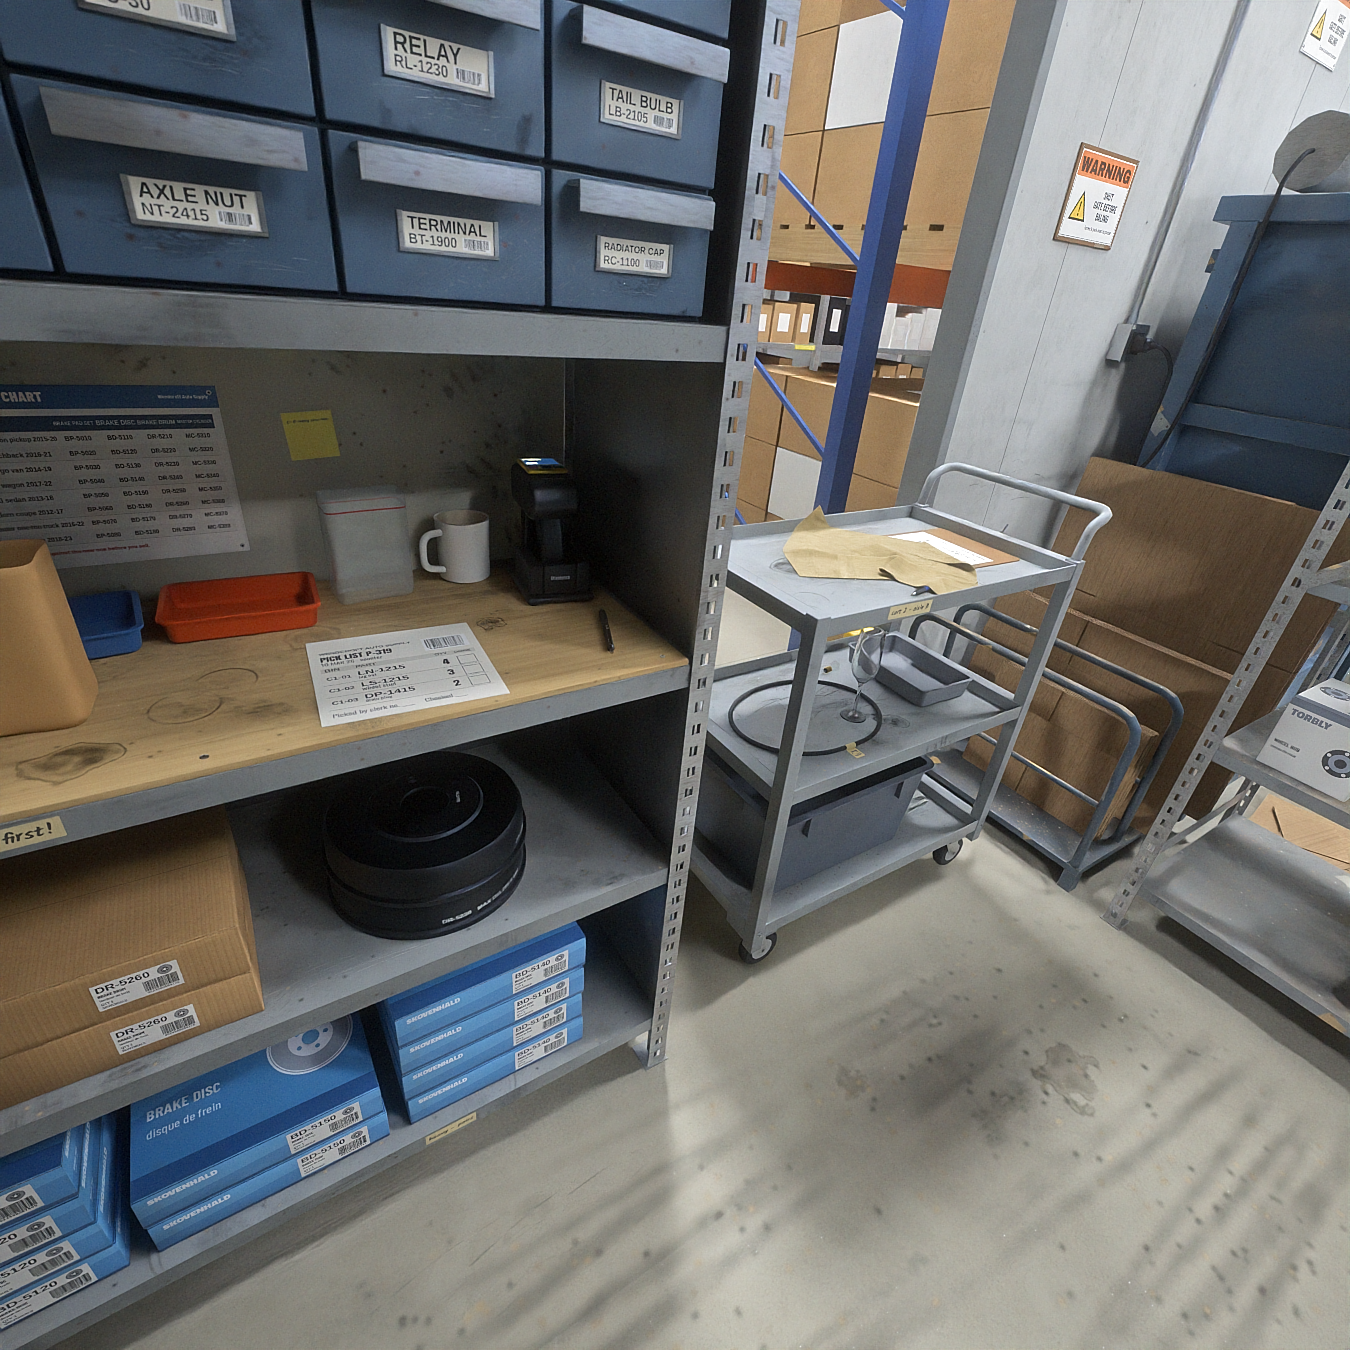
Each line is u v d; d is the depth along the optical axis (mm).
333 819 993
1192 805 2110
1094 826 1815
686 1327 1050
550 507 1015
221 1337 995
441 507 1112
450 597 1050
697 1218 1173
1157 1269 1167
